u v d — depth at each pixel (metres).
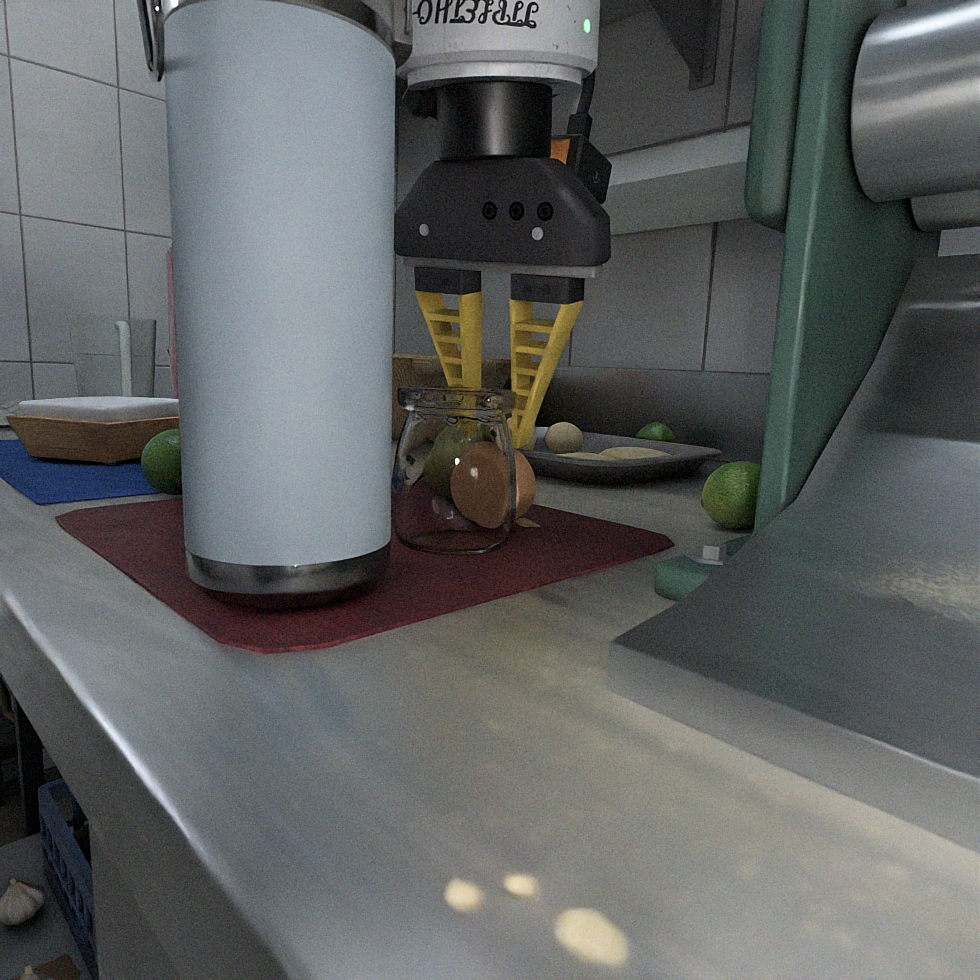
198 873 0.133
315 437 0.239
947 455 0.271
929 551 0.235
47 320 1.484
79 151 1.477
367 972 0.108
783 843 0.142
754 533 0.290
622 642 0.203
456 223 0.340
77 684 0.198
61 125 1.448
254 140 0.218
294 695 0.196
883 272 0.322
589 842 0.140
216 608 0.255
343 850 0.135
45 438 0.562
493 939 0.115
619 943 0.115
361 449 0.252
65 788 1.020
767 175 0.277
